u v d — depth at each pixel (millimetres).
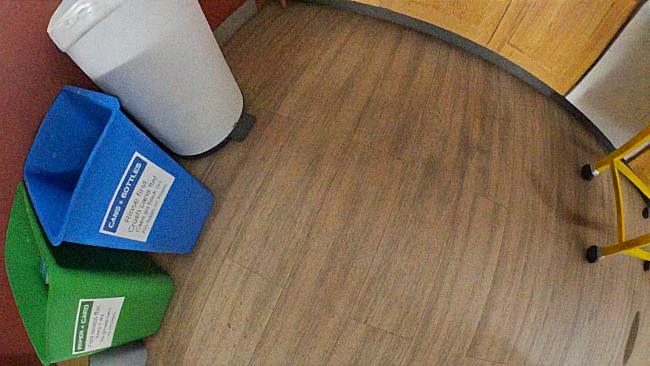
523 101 738
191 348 523
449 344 510
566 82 558
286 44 836
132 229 361
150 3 258
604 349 375
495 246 582
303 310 557
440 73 773
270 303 563
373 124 708
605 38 270
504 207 614
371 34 844
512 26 539
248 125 671
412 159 669
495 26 582
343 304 558
